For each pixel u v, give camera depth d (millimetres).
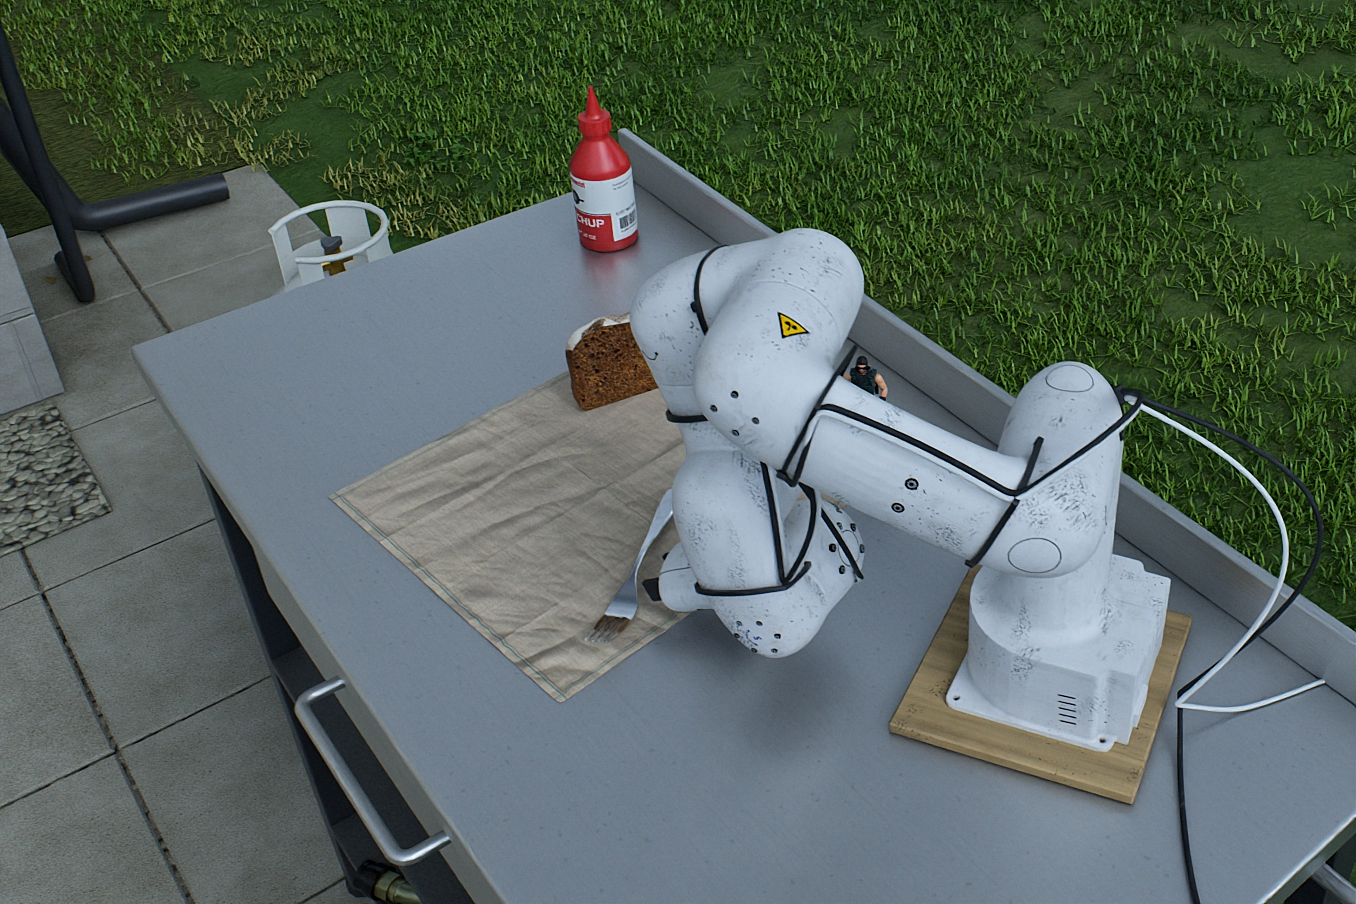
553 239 1645
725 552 1001
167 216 3338
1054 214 3461
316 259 2399
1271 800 1043
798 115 3861
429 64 4028
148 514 2503
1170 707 1112
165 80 3929
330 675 1253
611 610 1168
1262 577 1151
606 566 1214
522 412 1381
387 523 1245
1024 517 875
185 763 2070
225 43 4113
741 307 899
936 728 1073
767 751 1063
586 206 1593
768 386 860
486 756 1047
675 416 1006
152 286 3102
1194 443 2775
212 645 2261
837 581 1077
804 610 1039
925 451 866
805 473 882
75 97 3827
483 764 1041
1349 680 1113
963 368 1370
